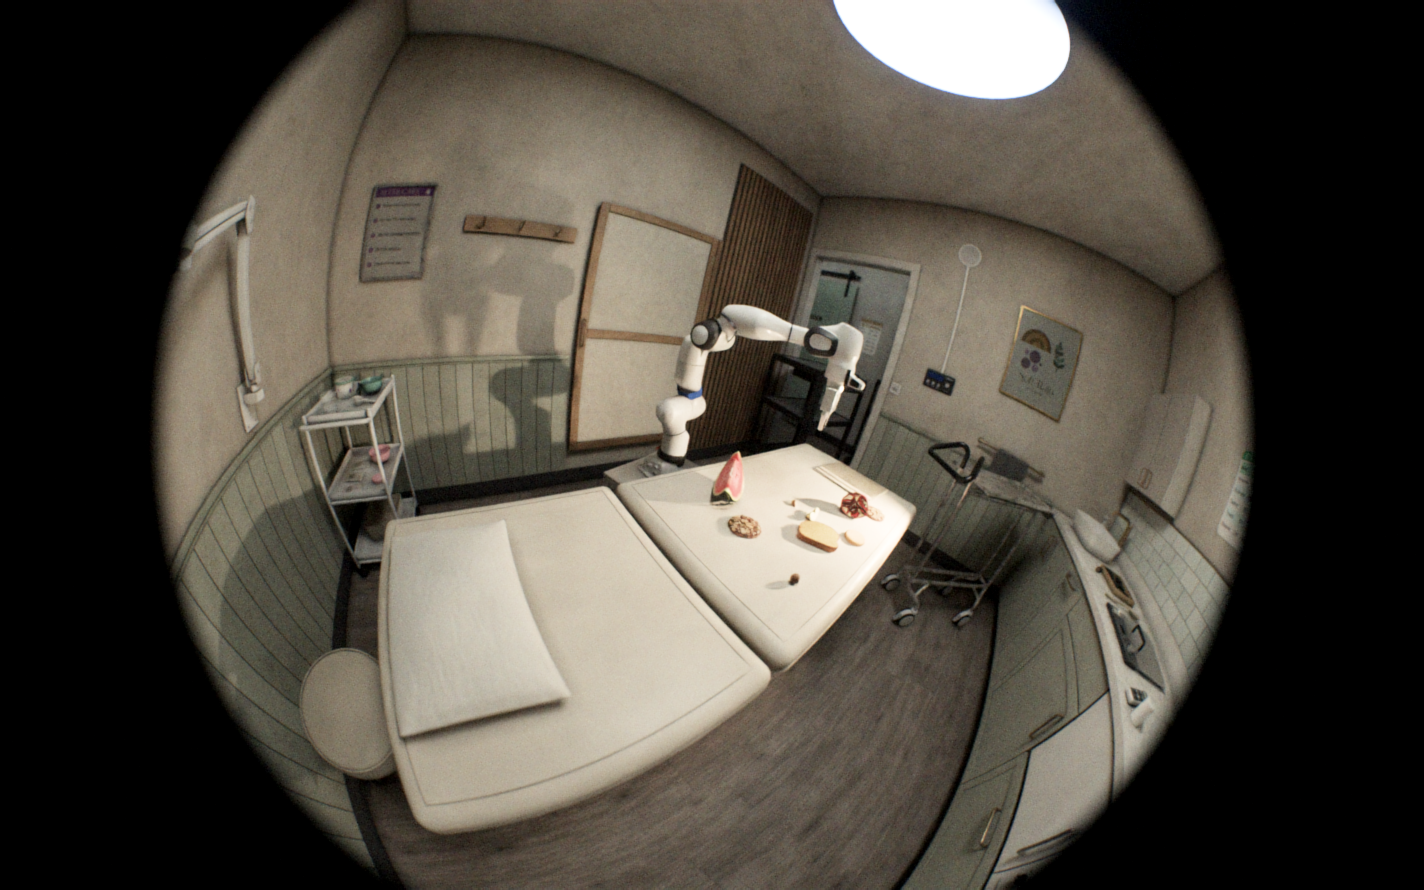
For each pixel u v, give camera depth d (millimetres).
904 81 610
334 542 666
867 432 2374
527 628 383
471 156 831
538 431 1735
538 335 1514
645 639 489
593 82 930
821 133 1343
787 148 1667
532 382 1594
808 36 551
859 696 946
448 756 169
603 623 498
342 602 581
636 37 676
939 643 1196
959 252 1560
